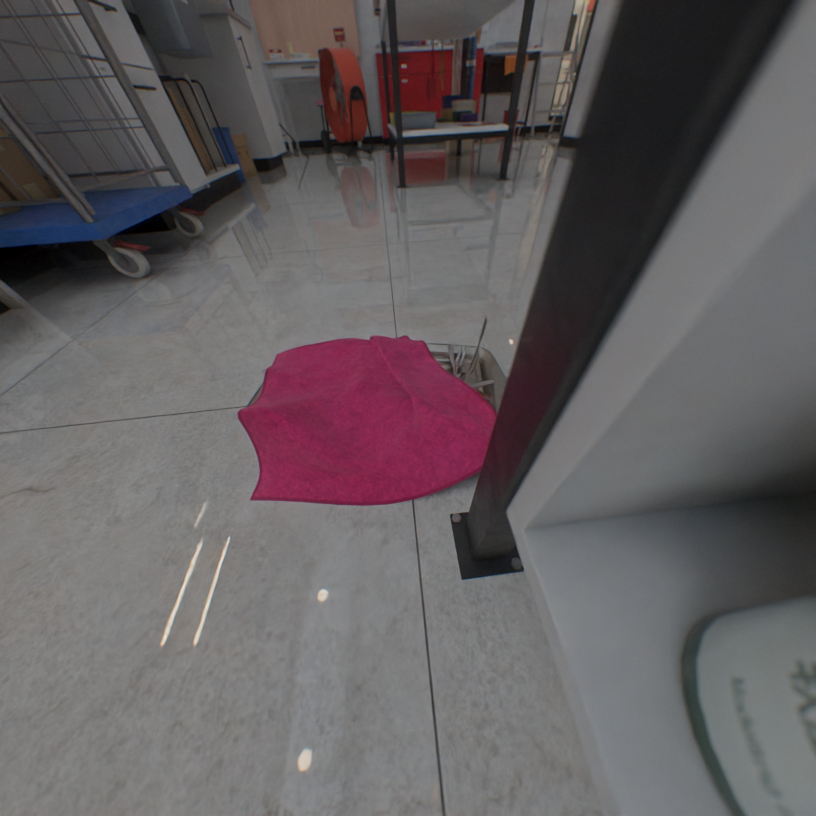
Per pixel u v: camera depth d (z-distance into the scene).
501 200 1.394
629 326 0.068
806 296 0.052
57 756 0.220
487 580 0.289
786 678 0.078
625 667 0.116
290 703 0.234
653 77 0.051
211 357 0.579
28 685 0.248
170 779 0.210
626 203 0.060
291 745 0.219
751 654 0.090
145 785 0.208
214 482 0.379
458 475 0.345
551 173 1.840
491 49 3.229
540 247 0.930
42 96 0.935
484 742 0.216
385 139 3.620
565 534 0.153
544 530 0.155
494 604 0.275
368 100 3.654
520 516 0.155
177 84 1.413
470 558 0.298
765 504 0.159
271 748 0.218
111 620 0.279
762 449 0.106
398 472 0.354
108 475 0.394
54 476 0.397
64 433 0.452
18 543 0.334
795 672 0.077
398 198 1.521
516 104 1.513
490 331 0.602
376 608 0.276
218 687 0.243
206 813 0.199
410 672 0.244
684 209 0.053
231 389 0.508
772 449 0.107
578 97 2.523
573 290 0.081
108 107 0.975
